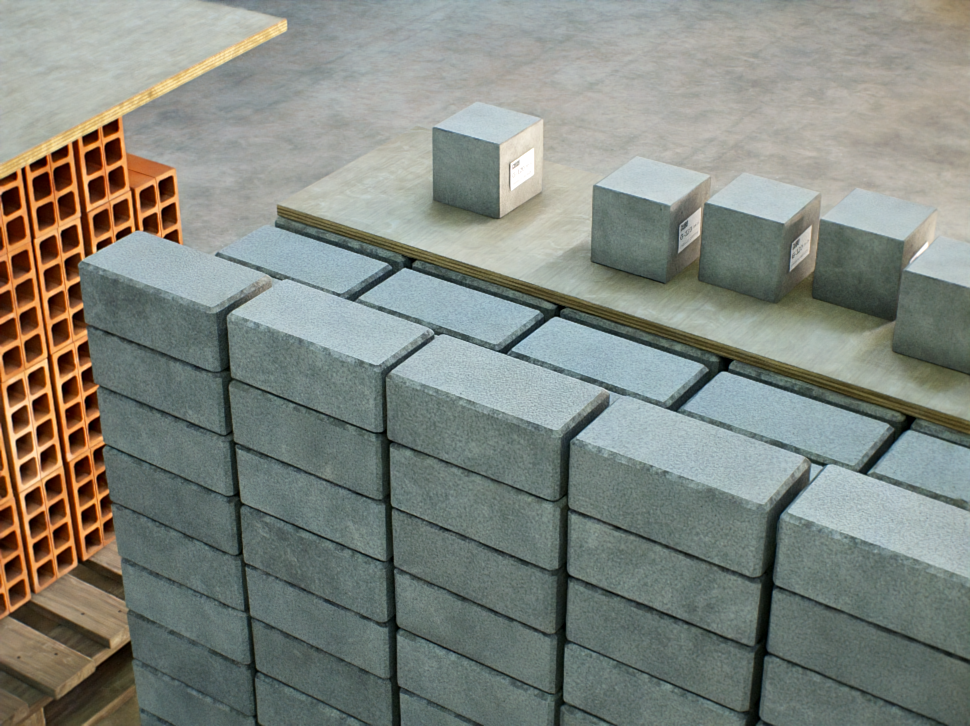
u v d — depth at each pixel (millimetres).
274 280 2031
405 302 1986
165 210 2716
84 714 2633
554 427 1613
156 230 2683
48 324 2536
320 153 4473
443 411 1673
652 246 1976
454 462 1694
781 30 5264
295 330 1768
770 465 1559
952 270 1807
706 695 1642
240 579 1986
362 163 2276
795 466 1558
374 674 1923
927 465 1703
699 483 1536
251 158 4446
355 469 1781
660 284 1990
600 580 1654
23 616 2865
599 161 4432
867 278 1910
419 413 1693
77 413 2658
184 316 1833
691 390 1844
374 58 5054
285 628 1971
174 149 4494
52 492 2668
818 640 1536
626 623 1662
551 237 2092
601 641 1691
